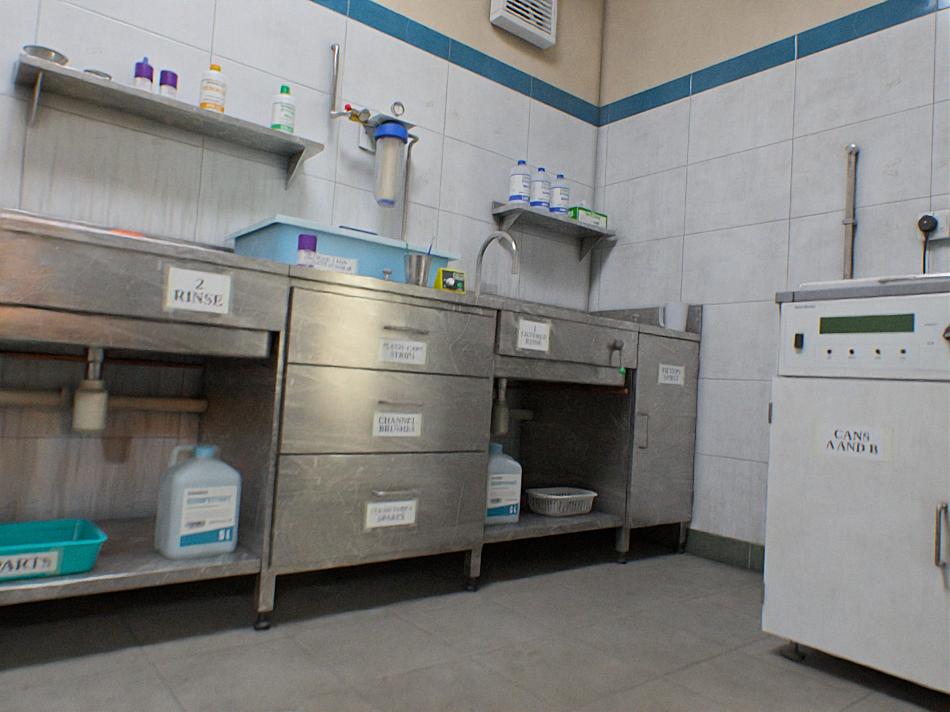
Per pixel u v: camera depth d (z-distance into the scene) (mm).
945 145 2083
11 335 1289
